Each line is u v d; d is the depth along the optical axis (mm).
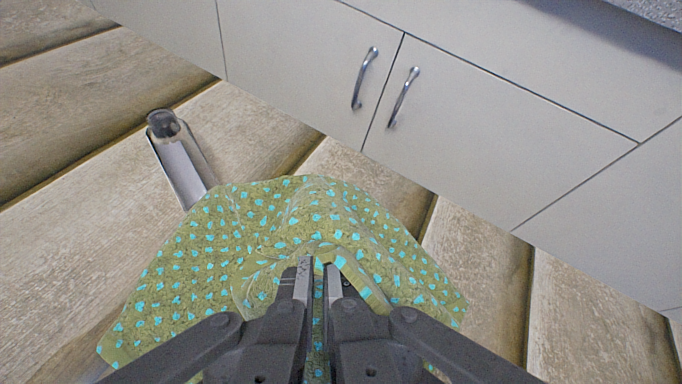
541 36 428
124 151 271
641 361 265
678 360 274
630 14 372
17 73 296
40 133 262
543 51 439
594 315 283
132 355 177
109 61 336
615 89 432
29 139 257
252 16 629
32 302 190
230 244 218
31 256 205
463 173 663
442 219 310
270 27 627
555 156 541
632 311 296
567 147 520
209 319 83
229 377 79
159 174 265
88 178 248
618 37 391
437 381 87
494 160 604
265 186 200
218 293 204
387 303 111
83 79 311
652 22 368
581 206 587
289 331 79
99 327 190
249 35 668
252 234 198
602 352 261
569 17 400
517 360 240
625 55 401
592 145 499
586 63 426
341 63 610
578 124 486
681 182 477
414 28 499
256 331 86
